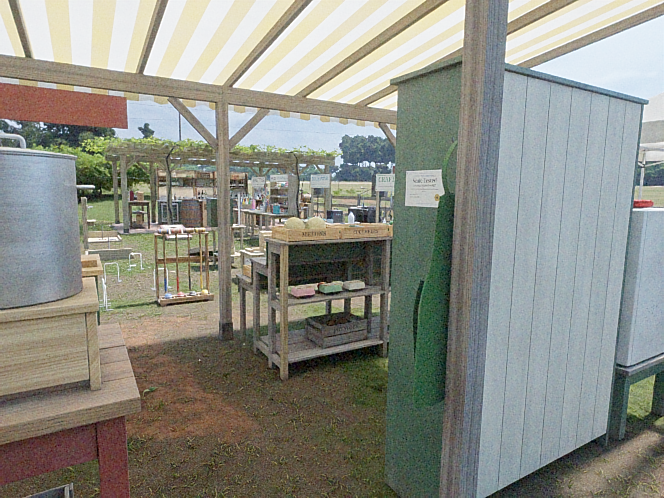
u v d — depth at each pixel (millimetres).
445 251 1395
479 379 1386
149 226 13909
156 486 1928
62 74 2970
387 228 3352
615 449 2265
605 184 1970
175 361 3321
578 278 1948
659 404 2618
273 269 3112
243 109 3978
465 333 1343
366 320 3454
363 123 4687
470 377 1361
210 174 16757
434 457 1680
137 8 2460
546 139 1702
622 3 2631
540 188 1717
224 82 3691
